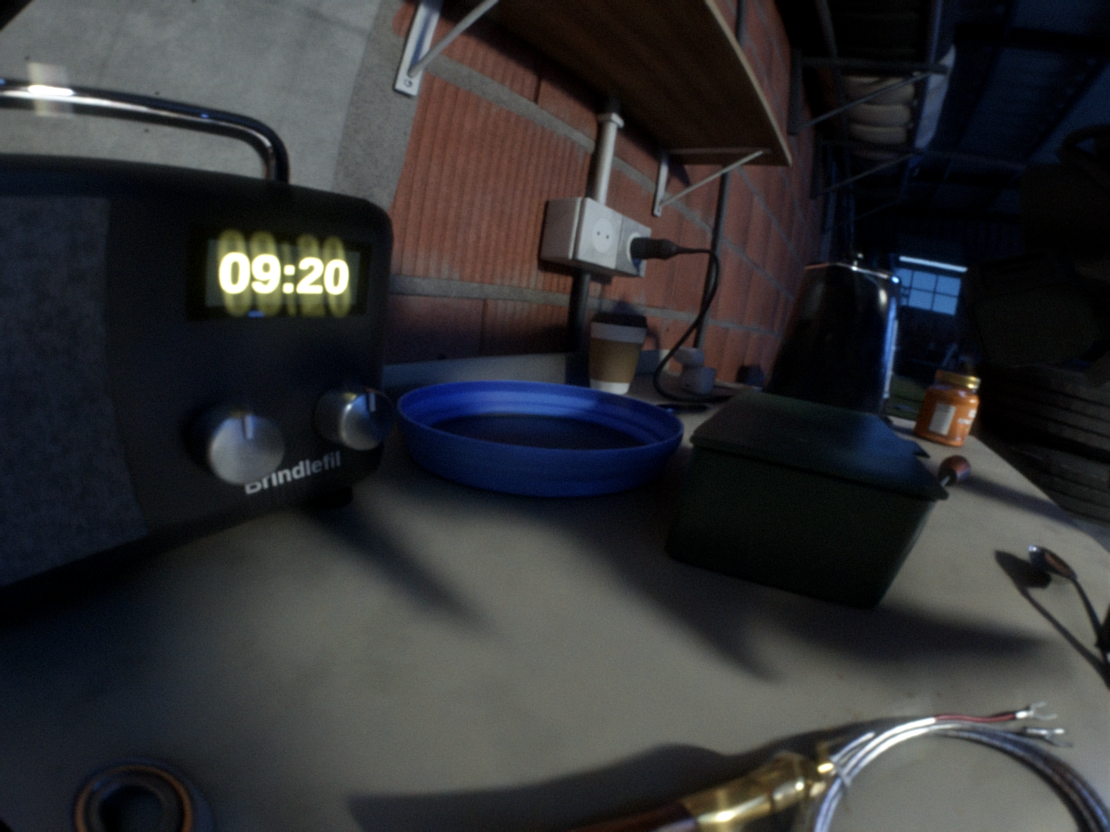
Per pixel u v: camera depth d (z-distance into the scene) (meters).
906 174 2.047
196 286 0.094
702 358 0.553
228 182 0.092
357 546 0.155
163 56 0.119
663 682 0.106
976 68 2.236
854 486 0.133
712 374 0.567
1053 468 0.691
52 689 0.052
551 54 0.357
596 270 0.558
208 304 0.099
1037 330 0.114
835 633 0.128
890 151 1.760
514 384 0.366
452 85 0.306
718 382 0.688
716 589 0.154
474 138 0.353
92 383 0.074
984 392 0.910
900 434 0.486
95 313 0.070
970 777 0.060
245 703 0.075
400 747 0.075
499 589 0.143
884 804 0.059
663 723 0.091
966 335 6.938
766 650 0.120
